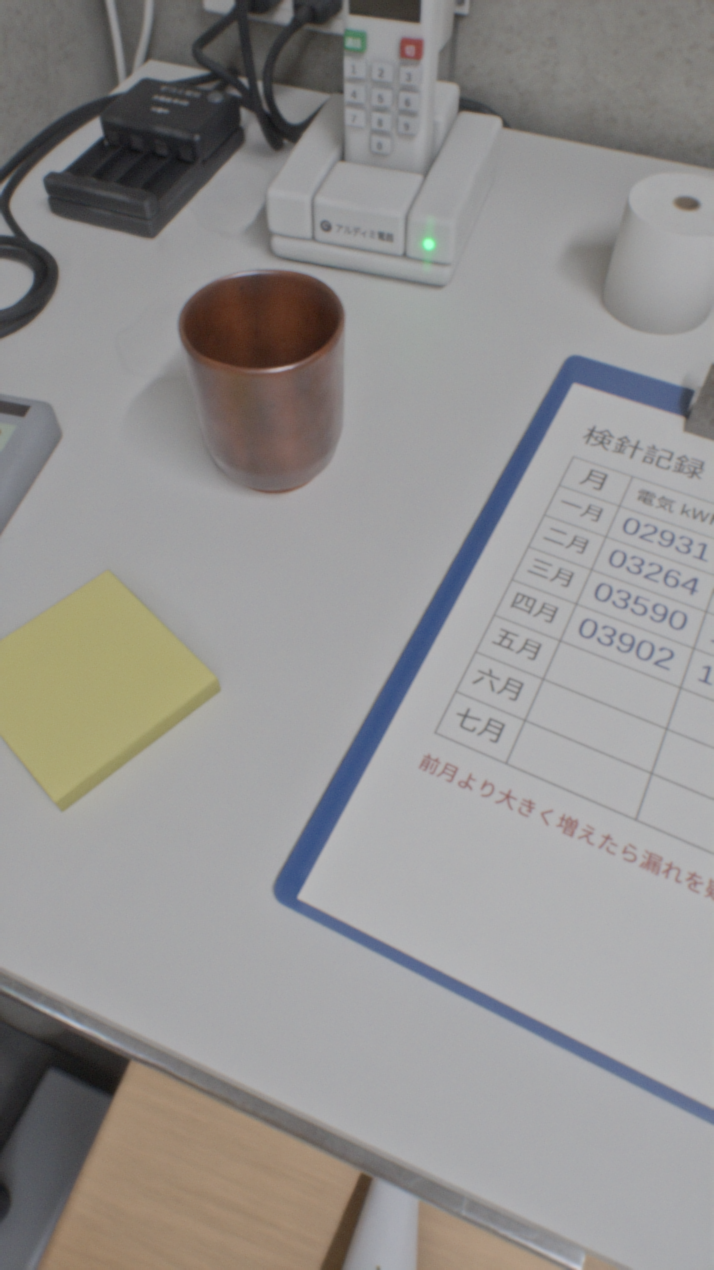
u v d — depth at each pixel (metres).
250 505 0.408
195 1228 0.478
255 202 0.552
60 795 0.317
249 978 0.291
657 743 0.334
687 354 0.467
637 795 0.322
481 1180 0.258
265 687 0.353
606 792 0.323
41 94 0.626
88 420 0.441
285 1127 0.295
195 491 0.414
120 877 0.310
